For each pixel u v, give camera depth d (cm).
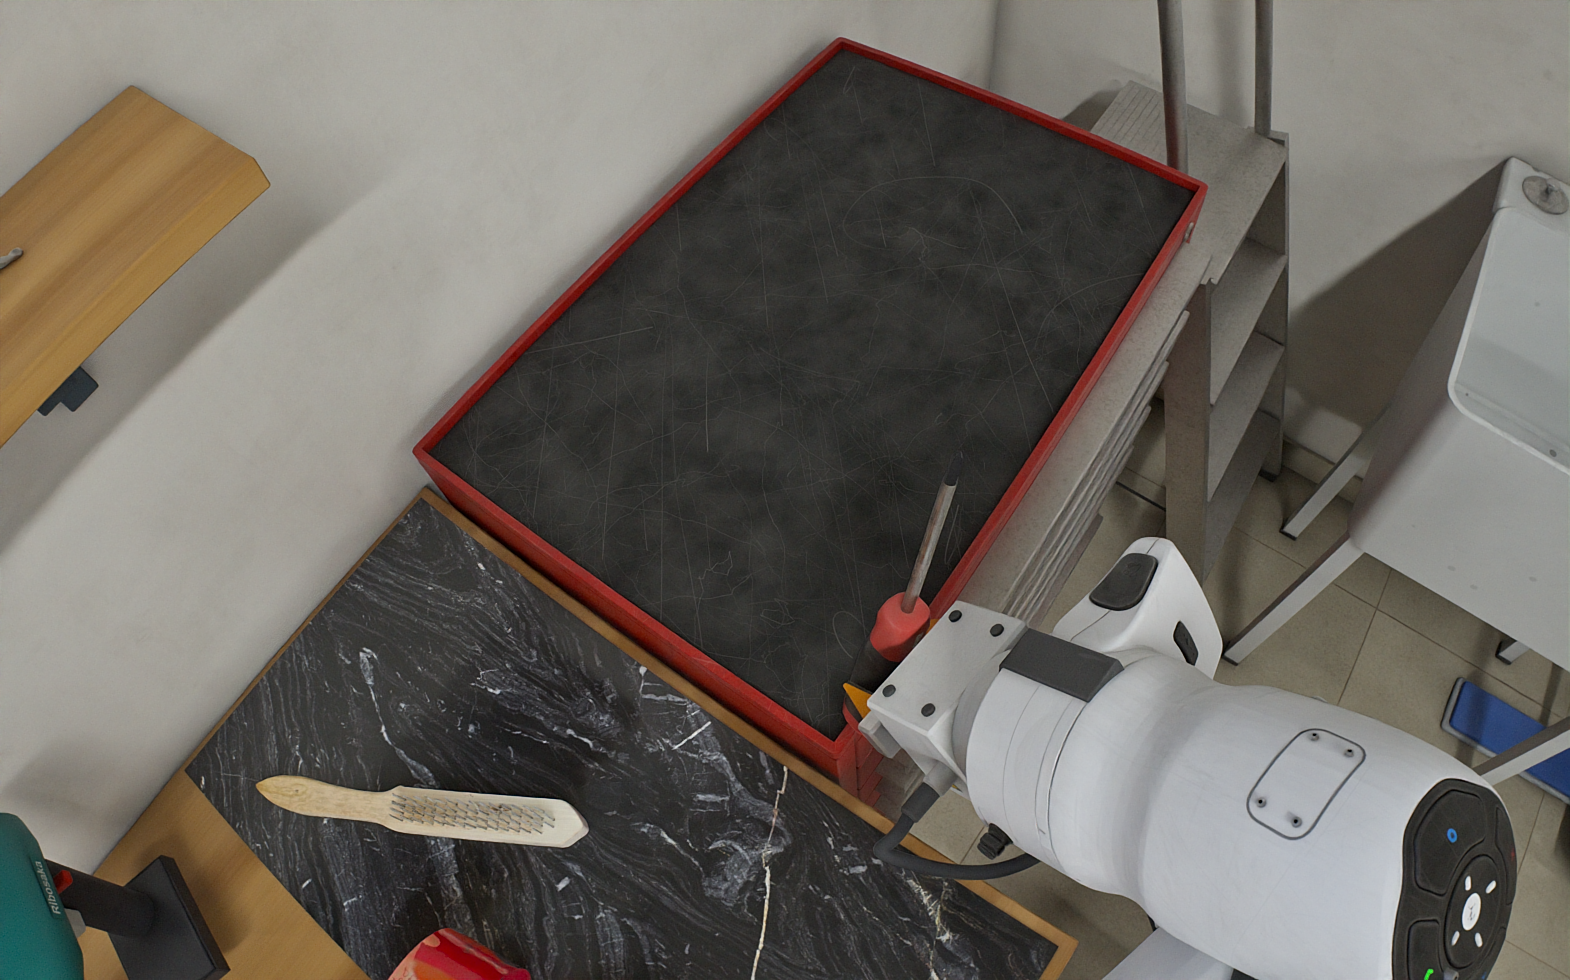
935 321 85.8
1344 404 161.1
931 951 65.0
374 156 65.5
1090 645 33.5
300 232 63.3
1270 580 170.7
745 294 89.0
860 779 82.8
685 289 89.8
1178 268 91.2
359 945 67.3
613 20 78.8
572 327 88.6
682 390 84.0
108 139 44.2
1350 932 21.0
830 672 70.4
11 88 41.2
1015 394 81.3
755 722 75.9
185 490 64.8
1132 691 30.4
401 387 80.1
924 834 153.7
